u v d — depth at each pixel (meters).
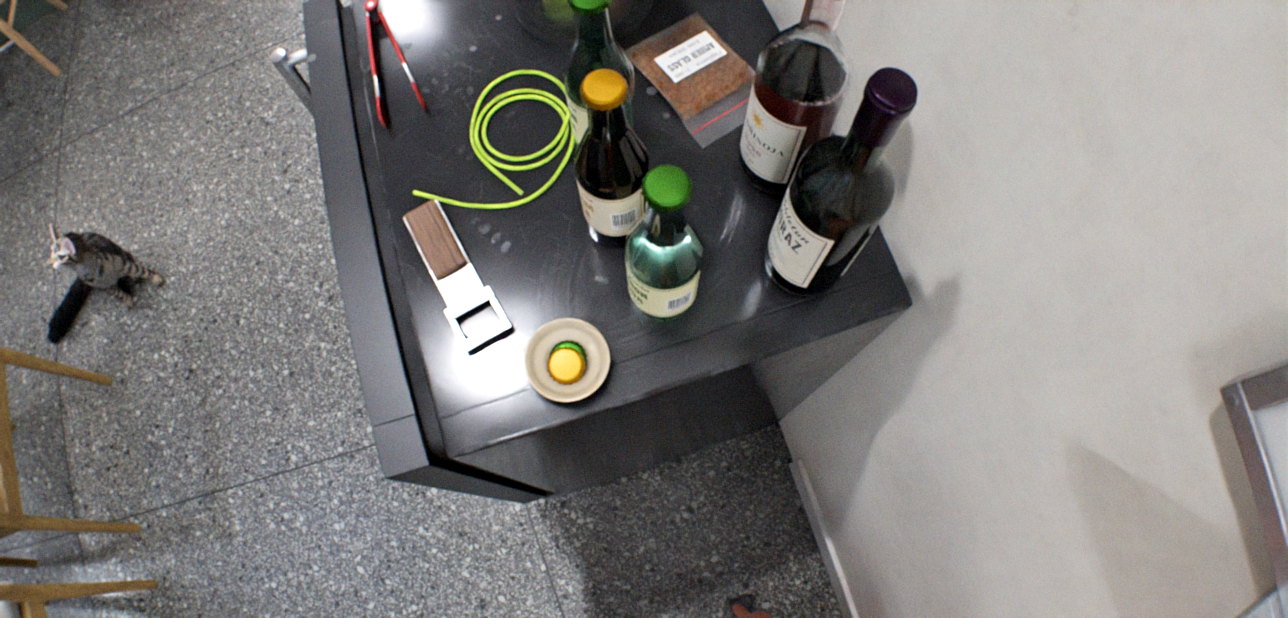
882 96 0.398
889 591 1.068
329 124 0.746
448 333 0.671
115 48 1.875
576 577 1.430
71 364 1.566
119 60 1.858
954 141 0.535
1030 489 0.568
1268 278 0.268
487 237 0.699
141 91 1.814
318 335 1.584
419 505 1.473
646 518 1.464
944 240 0.606
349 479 1.489
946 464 0.737
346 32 0.798
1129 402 0.408
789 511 1.464
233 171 1.717
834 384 1.057
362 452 1.506
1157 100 0.311
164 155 1.741
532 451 0.746
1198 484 0.350
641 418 0.767
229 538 1.445
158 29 1.886
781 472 1.488
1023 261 0.494
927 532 0.843
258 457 1.501
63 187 1.727
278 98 1.780
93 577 1.403
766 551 1.440
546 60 0.758
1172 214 0.327
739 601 1.356
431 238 0.677
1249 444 0.283
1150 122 0.322
